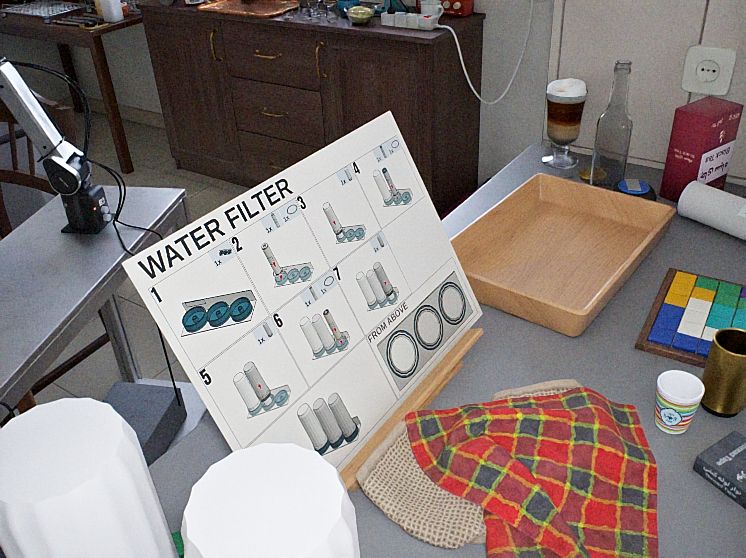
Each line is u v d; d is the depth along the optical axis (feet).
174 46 10.617
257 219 2.313
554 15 4.373
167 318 2.025
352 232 2.619
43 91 14.549
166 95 11.292
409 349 2.745
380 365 2.617
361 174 2.703
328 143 9.755
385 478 2.377
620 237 3.706
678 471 2.401
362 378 2.541
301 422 2.313
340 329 2.501
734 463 2.325
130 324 8.336
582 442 2.410
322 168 2.560
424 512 2.265
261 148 10.589
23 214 8.639
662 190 4.086
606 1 4.154
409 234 2.851
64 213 5.248
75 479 1.315
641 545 2.142
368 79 8.843
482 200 4.183
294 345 2.342
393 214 2.800
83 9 12.112
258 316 2.256
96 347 7.013
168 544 1.596
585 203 3.958
